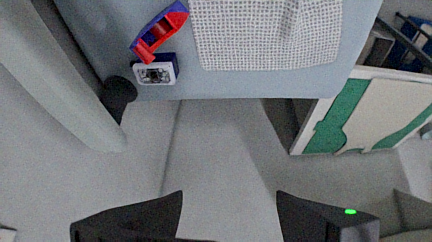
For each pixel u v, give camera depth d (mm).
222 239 726
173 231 101
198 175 936
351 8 229
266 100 1214
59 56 193
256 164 943
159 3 260
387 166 807
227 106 1212
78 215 345
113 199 503
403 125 626
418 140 860
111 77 397
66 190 323
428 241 271
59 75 197
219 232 748
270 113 1143
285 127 1067
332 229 52
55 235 263
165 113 999
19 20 123
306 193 811
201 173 941
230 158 980
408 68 1022
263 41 312
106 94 380
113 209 69
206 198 856
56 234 267
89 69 413
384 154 856
